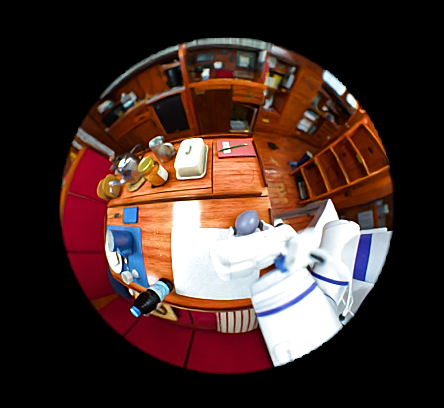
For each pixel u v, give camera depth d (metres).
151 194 0.274
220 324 0.299
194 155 0.244
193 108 0.721
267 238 0.168
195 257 0.230
